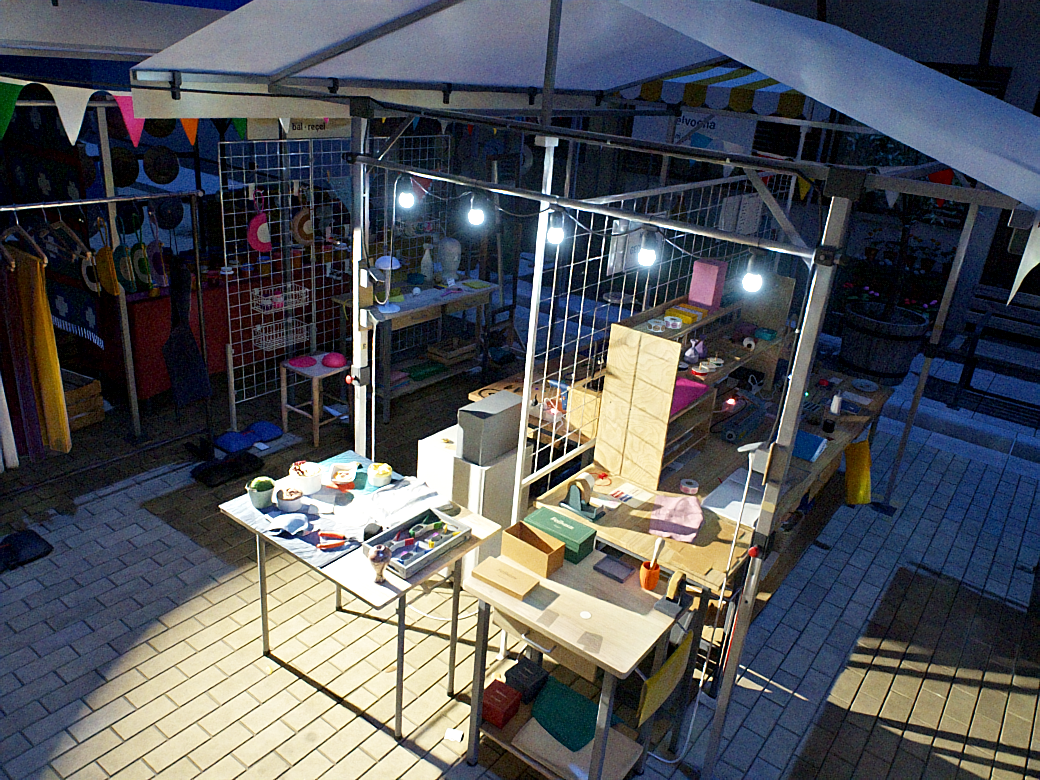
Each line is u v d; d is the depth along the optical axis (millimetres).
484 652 2502
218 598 3362
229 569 3549
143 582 3417
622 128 8642
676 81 6451
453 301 5163
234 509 2750
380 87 3501
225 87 2949
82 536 3679
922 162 5706
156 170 6820
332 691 2938
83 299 4637
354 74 3328
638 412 2989
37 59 4046
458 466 3357
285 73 2991
